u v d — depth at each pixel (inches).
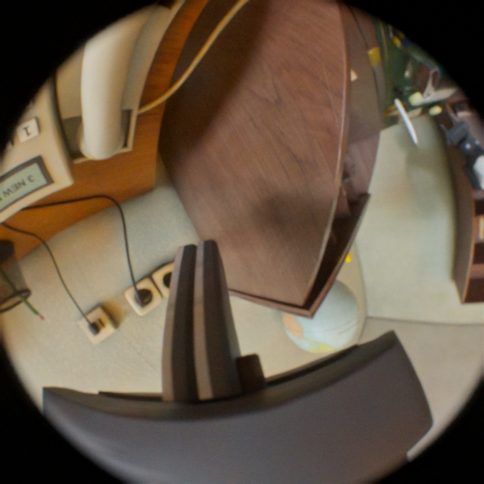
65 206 5.78
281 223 6.60
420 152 21.56
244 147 5.82
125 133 4.24
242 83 4.06
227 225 9.96
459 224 18.75
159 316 12.32
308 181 4.75
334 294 14.01
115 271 10.46
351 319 12.76
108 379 8.09
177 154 10.27
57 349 5.80
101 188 7.24
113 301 10.02
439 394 13.15
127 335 10.24
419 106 8.96
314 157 4.16
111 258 10.34
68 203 5.67
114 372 8.65
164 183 13.68
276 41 2.35
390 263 41.06
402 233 34.58
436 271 28.96
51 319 6.11
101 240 9.88
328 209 4.74
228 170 7.26
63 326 6.75
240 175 6.87
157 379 10.89
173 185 14.26
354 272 45.81
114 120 2.34
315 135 3.74
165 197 13.71
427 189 24.29
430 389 16.63
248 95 4.26
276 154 5.03
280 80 3.27
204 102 5.76
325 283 9.29
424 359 25.50
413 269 35.20
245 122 5.08
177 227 14.31
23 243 4.10
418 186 25.92
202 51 2.81
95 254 9.48
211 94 5.21
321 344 12.98
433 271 29.79
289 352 22.53
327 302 13.61
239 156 6.28
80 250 8.65
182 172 11.06
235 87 4.34
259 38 2.49
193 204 12.33
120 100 1.99
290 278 7.97
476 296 14.51
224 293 2.09
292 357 22.93
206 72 4.56
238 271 12.19
